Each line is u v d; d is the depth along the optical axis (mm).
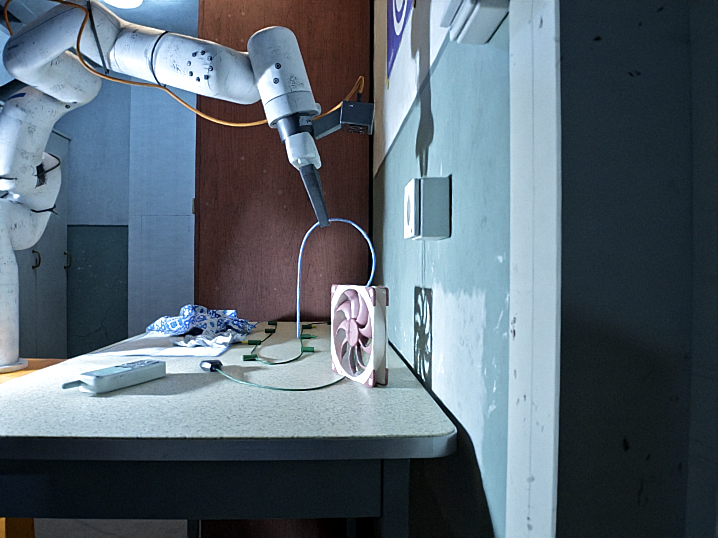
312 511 556
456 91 585
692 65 319
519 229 380
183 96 3464
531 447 353
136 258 3446
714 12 298
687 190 321
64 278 3409
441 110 664
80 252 3496
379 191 1469
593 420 317
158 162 3454
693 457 316
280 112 728
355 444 507
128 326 3444
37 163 912
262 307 1642
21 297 2909
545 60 332
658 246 320
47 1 2588
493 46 452
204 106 1629
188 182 3467
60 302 3357
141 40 798
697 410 314
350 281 1659
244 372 814
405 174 974
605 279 318
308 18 1649
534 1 349
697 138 316
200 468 548
